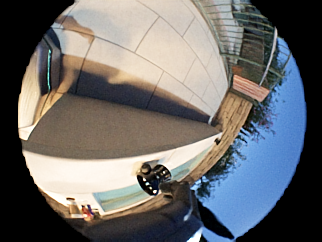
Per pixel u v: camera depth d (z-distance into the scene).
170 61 0.677
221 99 2.135
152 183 0.204
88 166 0.130
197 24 0.556
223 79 1.597
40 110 0.133
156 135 0.441
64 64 0.231
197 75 0.986
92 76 0.400
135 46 0.457
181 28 0.524
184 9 0.389
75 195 0.125
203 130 1.107
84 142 0.182
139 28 0.385
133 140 0.320
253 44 1.362
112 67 0.453
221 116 2.485
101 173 0.164
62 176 0.083
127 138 0.312
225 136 2.295
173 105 1.000
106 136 0.260
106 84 0.487
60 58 0.190
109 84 0.500
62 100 0.243
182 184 0.070
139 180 0.261
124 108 0.567
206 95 1.395
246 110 1.874
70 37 0.161
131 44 0.434
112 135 0.282
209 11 0.470
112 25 0.281
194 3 0.352
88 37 0.244
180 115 1.195
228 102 2.347
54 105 0.182
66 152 0.100
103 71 0.430
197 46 0.735
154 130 0.483
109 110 0.435
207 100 1.520
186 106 1.174
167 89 0.828
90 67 0.362
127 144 0.283
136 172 0.263
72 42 0.192
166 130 0.559
